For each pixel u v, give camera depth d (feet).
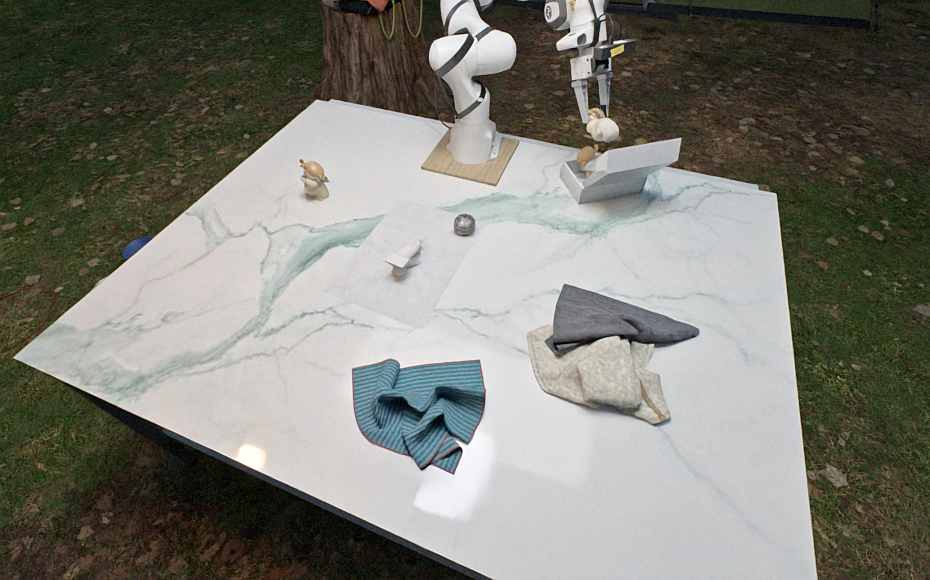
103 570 4.780
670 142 3.902
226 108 11.055
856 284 7.216
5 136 10.340
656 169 4.210
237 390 3.249
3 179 9.273
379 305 3.736
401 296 3.796
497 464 2.891
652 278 3.896
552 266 4.000
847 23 13.814
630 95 11.265
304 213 4.502
